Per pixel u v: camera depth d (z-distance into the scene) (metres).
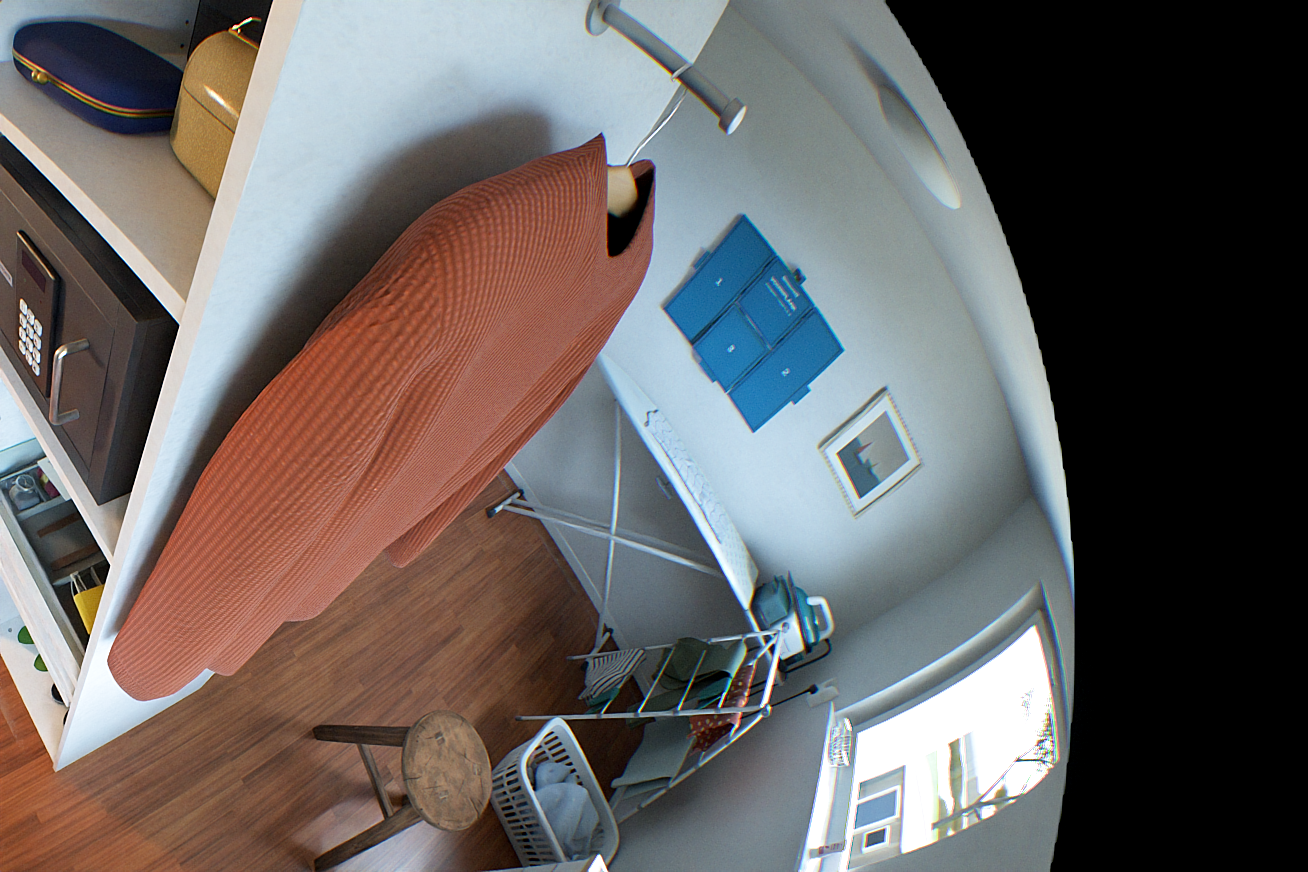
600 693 1.856
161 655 0.621
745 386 1.307
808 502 1.189
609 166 0.236
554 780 1.796
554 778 1.798
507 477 2.599
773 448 1.281
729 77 0.748
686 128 1.044
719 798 1.325
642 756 1.701
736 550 1.469
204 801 1.798
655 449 1.568
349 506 0.394
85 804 1.751
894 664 0.758
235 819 1.787
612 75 0.231
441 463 0.492
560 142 0.293
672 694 1.549
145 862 1.705
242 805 1.807
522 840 1.861
